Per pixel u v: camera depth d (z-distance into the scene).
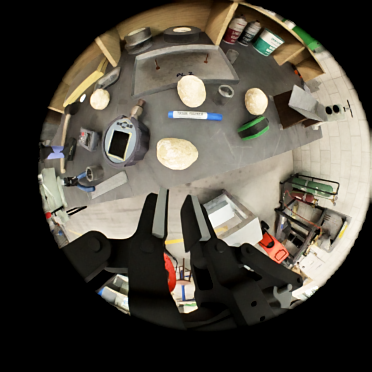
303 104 0.197
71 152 0.123
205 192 1.139
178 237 1.133
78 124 0.132
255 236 0.559
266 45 0.167
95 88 0.119
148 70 0.177
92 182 0.176
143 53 0.154
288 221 1.383
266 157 0.275
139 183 0.213
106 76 0.125
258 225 0.547
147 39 0.104
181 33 0.125
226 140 0.245
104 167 0.186
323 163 0.778
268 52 0.211
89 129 0.143
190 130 0.226
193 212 0.052
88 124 0.151
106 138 0.143
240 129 0.227
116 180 0.196
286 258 1.361
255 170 1.246
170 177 0.227
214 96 0.219
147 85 0.187
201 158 0.237
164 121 0.212
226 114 0.238
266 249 0.902
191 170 0.236
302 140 0.320
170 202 1.072
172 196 1.070
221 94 0.184
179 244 1.148
